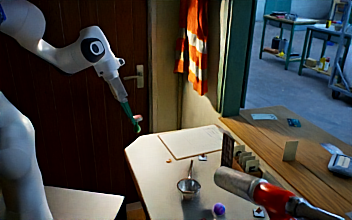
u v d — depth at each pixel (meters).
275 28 10.140
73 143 1.957
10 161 0.713
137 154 1.247
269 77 5.232
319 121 3.669
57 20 1.643
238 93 1.458
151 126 2.062
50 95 1.789
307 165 1.118
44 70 1.723
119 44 1.803
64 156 1.972
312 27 4.911
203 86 1.507
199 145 1.312
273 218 0.568
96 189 2.153
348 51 4.031
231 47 1.347
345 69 4.101
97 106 1.911
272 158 1.158
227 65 1.377
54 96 1.799
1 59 1.629
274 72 5.508
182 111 2.020
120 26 1.764
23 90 1.728
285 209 0.535
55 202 1.099
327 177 1.053
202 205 0.977
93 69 1.811
